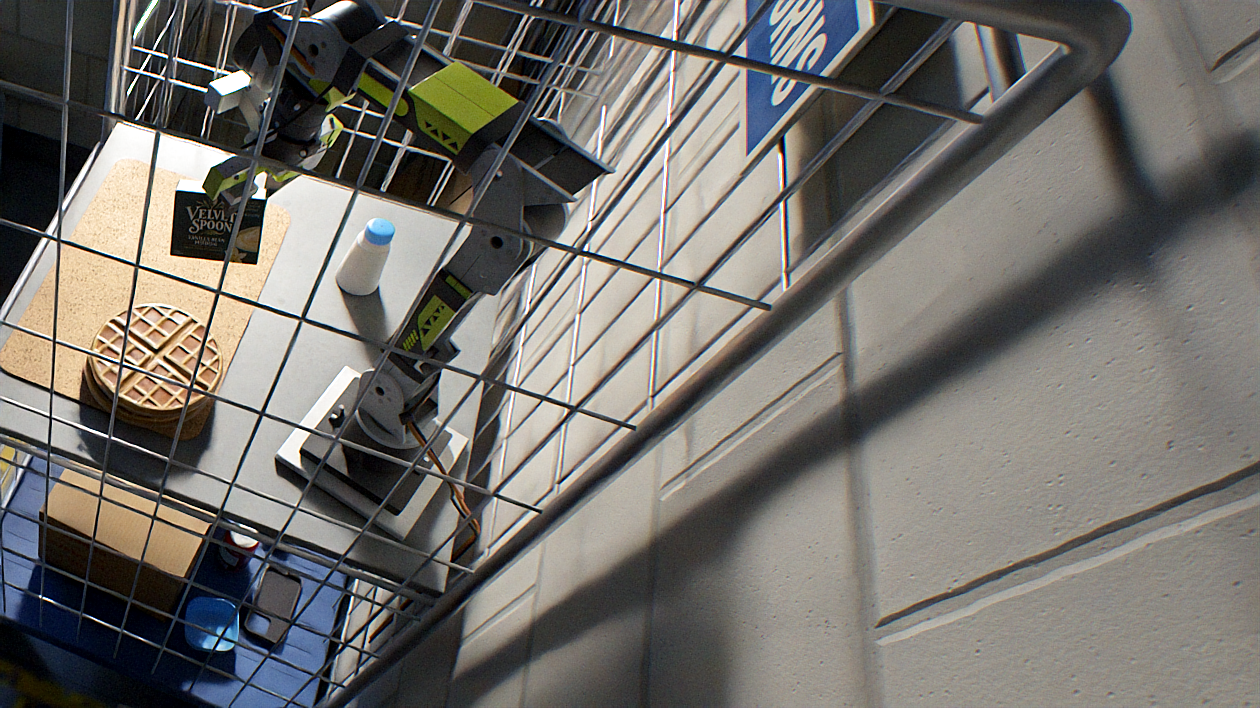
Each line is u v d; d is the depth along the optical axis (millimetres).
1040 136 473
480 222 613
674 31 979
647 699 641
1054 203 449
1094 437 384
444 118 766
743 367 610
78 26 2242
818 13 658
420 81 793
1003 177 488
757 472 610
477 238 804
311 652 1674
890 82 453
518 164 736
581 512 864
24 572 1750
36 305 1262
